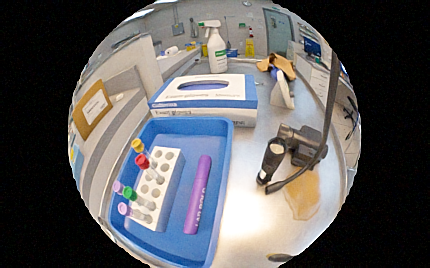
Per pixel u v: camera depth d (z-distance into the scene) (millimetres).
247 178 203
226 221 160
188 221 145
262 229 141
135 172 212
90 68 1490
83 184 159
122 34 2100
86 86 452
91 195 183
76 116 200
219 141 258
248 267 91
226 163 176
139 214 151
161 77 460
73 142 300
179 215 169
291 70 385
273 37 2964
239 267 95
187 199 187
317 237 76
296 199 160
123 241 112
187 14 2711
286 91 269
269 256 53
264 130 266
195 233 137
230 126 221
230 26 2991
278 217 148
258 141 250
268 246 116
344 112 1450
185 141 268
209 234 145
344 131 1173
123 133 363
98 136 269
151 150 261
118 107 356
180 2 2136
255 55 3557
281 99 299
